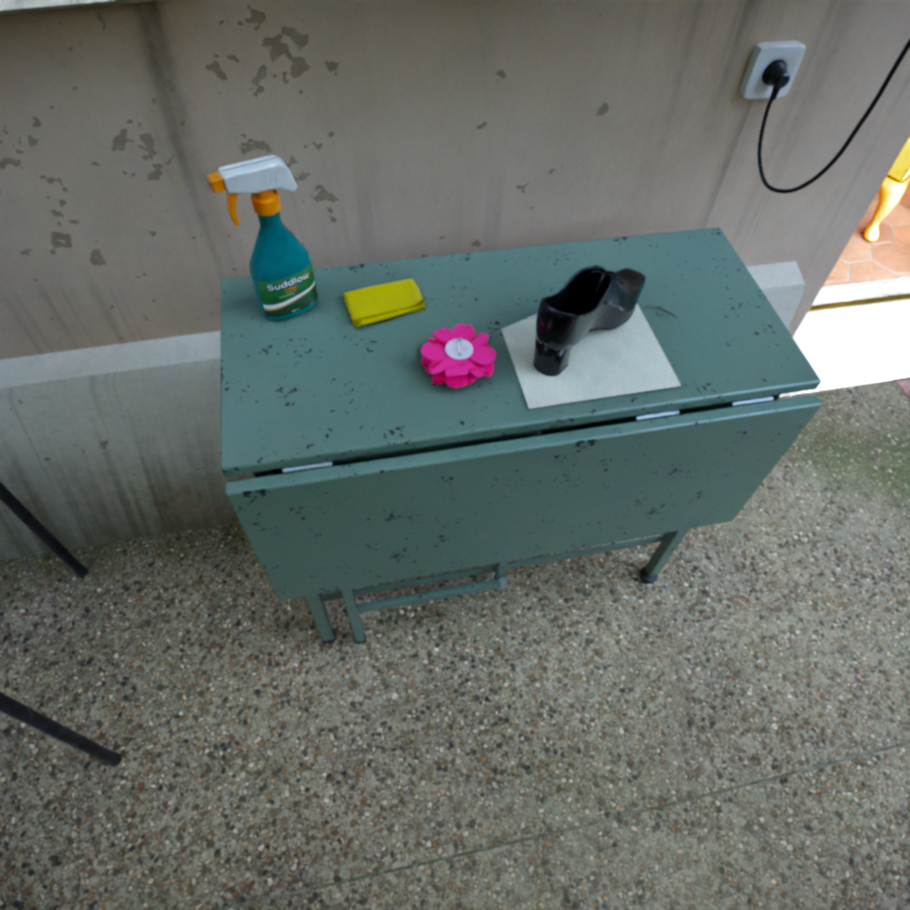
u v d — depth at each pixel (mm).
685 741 1294
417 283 976
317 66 901
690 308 968
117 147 932
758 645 1410
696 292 988
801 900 1139
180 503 1471
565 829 1201
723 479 1031
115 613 1419
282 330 913
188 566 1488
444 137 1023
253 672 1353
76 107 877
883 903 1137
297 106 939
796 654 1400
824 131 1151
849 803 1232
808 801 1233
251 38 856
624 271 956
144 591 1450
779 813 1221
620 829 1201
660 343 925
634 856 1176
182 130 932
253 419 825
